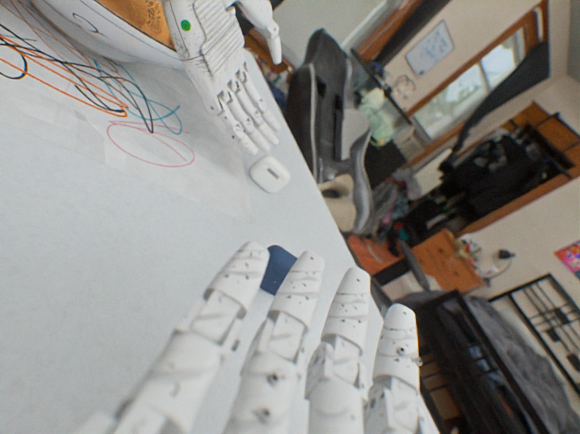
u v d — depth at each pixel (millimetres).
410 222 4216
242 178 418
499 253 3330
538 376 2387
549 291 3128
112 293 205
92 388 168
